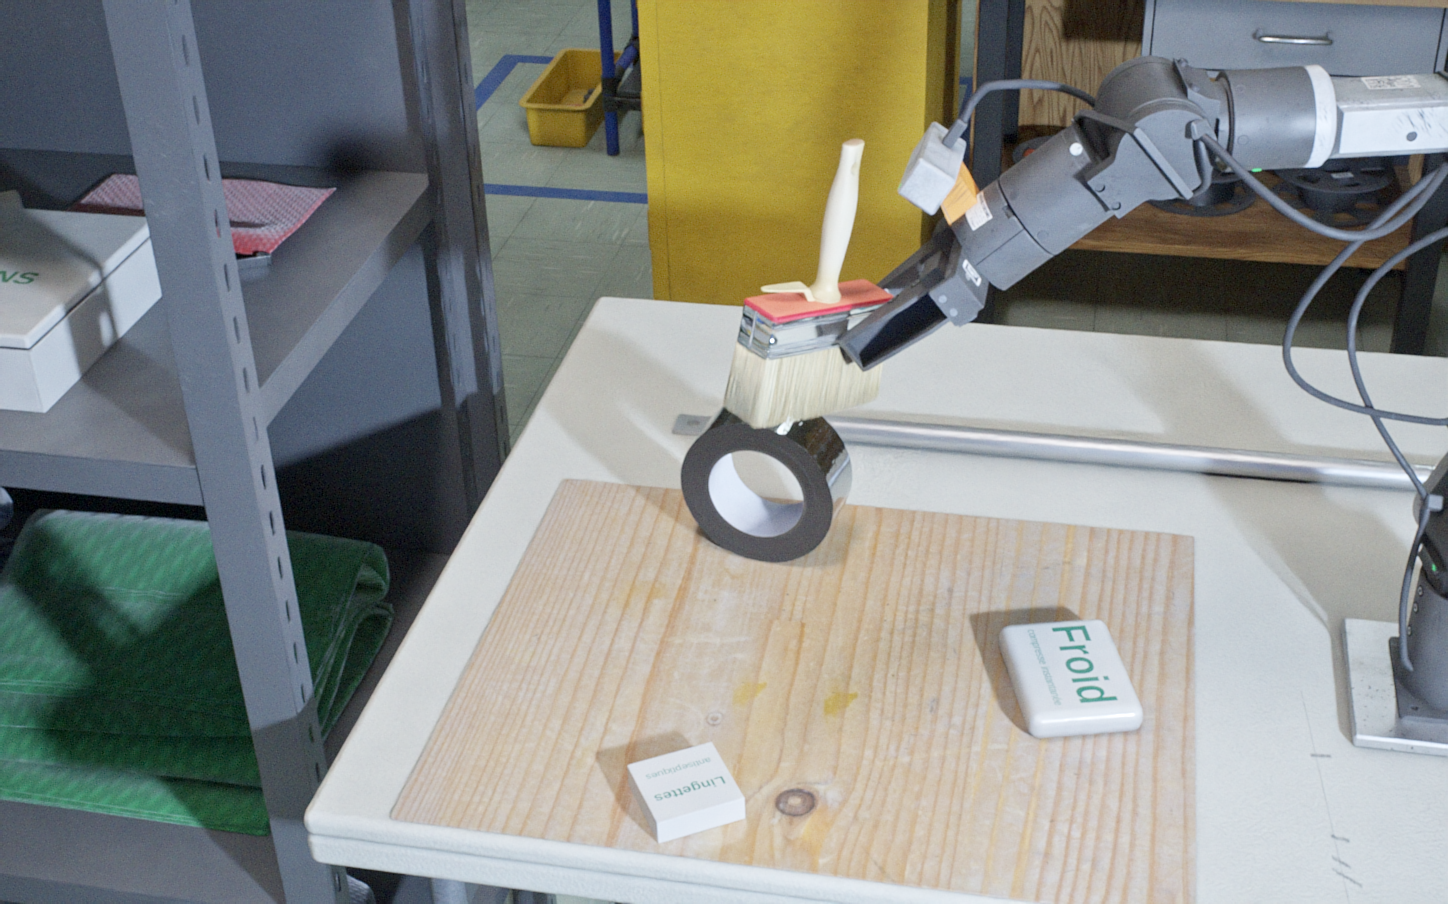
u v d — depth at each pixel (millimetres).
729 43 2929
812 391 1158
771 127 2987
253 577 1320
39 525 1789
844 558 1477
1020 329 1793
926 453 1609
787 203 3050
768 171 3028
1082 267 3543
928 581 1448
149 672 1658
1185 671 1347
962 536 1498
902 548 1486
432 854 1241
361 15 1628
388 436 1857
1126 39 3461
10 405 1349
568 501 1556
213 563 1737
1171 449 1566
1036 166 1101
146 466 1289
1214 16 2826
